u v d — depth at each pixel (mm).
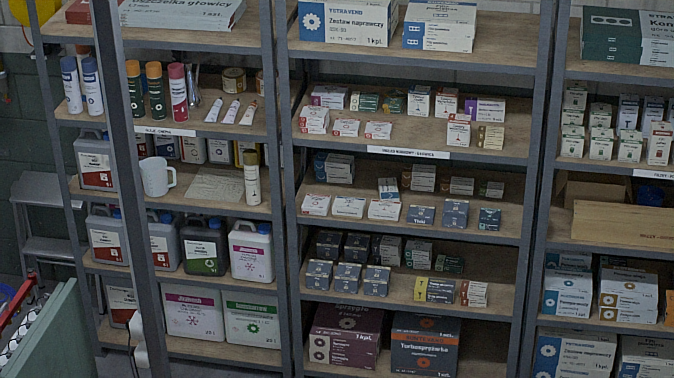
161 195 4315
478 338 4778
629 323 4152
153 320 3133
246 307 4633
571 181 4094
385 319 4772
